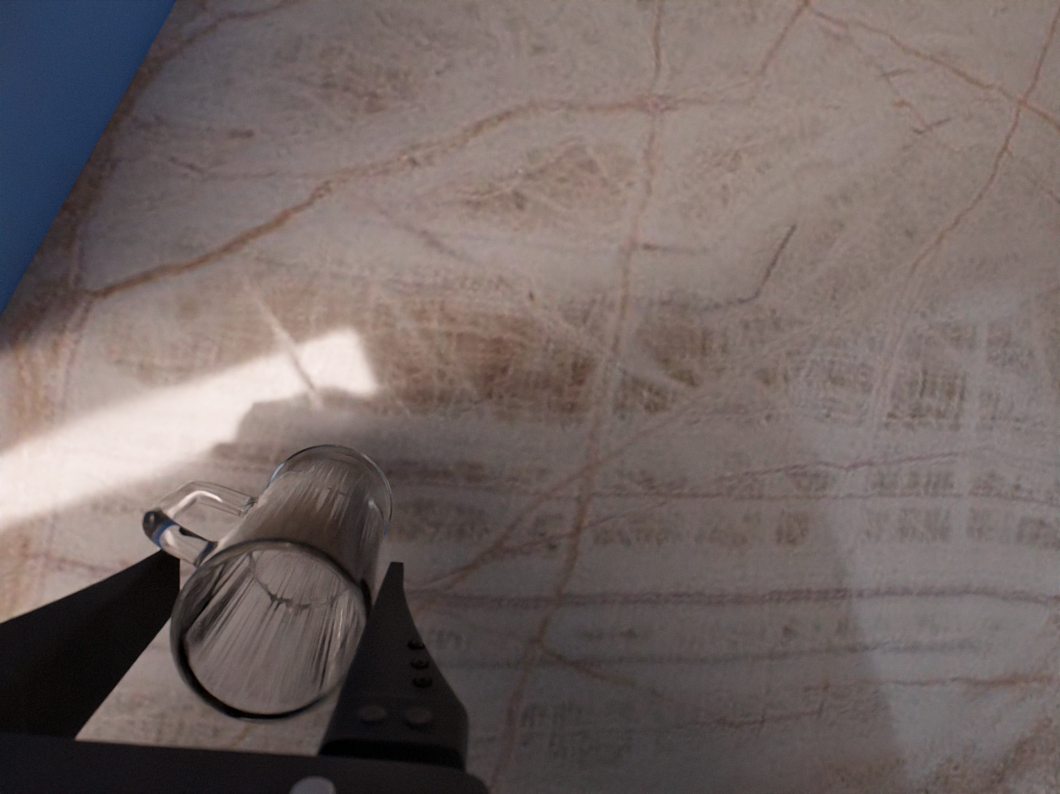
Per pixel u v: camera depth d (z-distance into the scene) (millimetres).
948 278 320
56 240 267
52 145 238
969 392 326
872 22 307
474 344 292
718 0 296
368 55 278
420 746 120
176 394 277
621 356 301
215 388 279
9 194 229
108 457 275
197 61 269
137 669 282
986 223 321
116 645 162
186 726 286
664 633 313
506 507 299
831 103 306
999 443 330
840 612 324
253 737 290
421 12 280
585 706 310
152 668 283
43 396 270
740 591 316
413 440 291
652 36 293
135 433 276
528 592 303
